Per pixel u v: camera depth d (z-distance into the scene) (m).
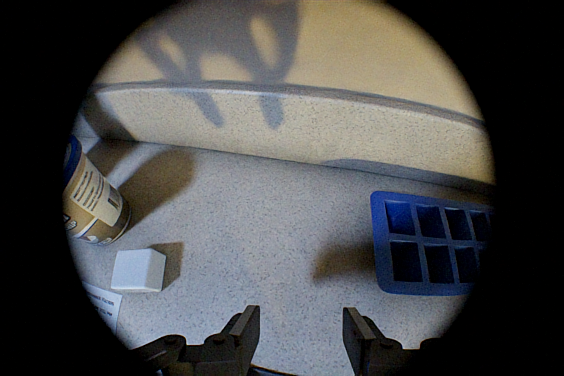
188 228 0.220
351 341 0.084
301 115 0.204
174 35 0.173
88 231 0.174
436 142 0.189
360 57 0.162
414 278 0.164
